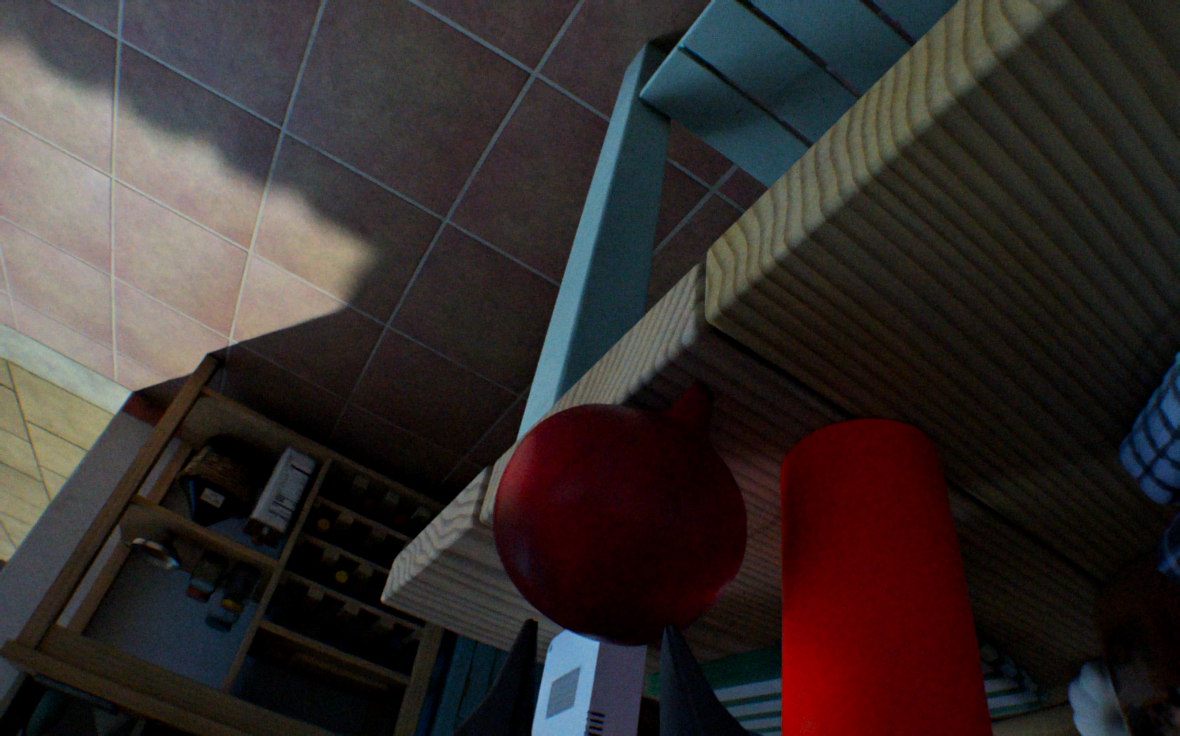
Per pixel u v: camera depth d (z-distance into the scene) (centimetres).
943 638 14.7
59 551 154.5
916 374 18.1
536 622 14.1
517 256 127.4
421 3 92.8
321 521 167.1
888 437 19.0
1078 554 23.9
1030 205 13.6
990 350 17.0
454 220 123.1
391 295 140.2
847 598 16.0
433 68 100.7
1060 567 24.8
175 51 102.6
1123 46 10.8
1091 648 30.5
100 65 106.1
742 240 18.1
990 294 15.7
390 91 104.6
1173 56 10.7
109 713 122.8
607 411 18.2
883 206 14.5
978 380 17.9
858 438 19.2
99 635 150.1
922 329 16.9
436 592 35.6
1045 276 14.9
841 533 17.4
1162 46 10.6
